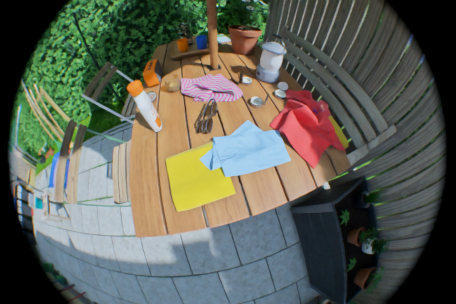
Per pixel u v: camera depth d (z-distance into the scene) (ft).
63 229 1.904
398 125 0.896
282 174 1.109
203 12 2.941
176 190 0.984
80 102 3.523
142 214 0.918
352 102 1.767
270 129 1.314
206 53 2.072
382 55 0.735
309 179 1.087
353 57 1.379
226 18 3.252
